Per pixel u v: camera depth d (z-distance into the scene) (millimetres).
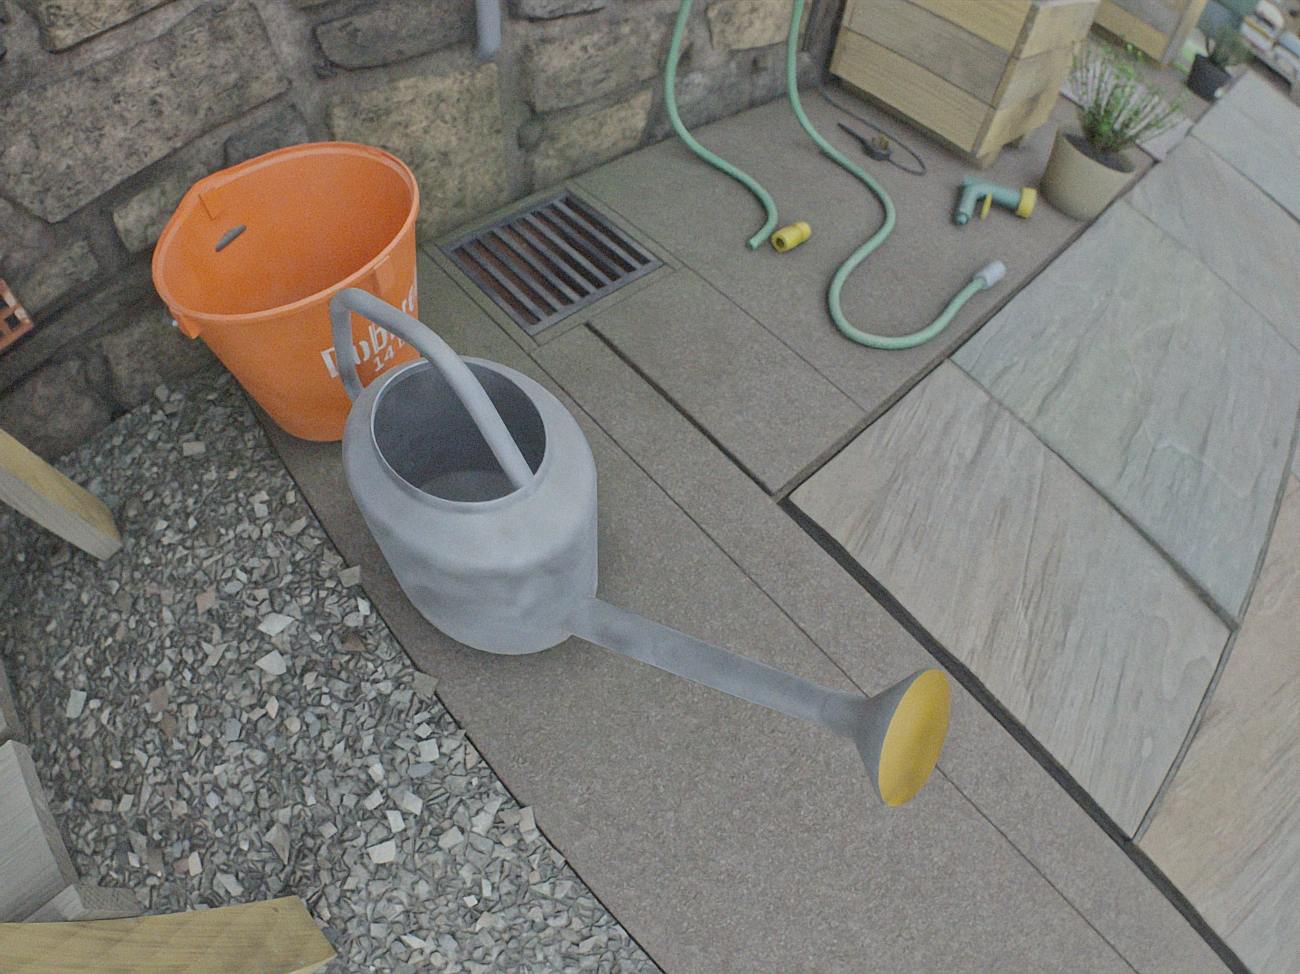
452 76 864
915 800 642
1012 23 983
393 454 709
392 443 696
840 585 768
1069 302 1083
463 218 1059
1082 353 1017
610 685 694
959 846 616
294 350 643
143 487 775
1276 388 1040
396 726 656
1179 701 705
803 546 792
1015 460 883
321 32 680
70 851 536
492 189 1061
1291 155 1864
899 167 1250
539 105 995
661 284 1007
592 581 679
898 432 895
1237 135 1793
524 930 563
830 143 1273
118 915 318
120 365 785
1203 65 1823
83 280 668
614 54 1003
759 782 649
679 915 577
